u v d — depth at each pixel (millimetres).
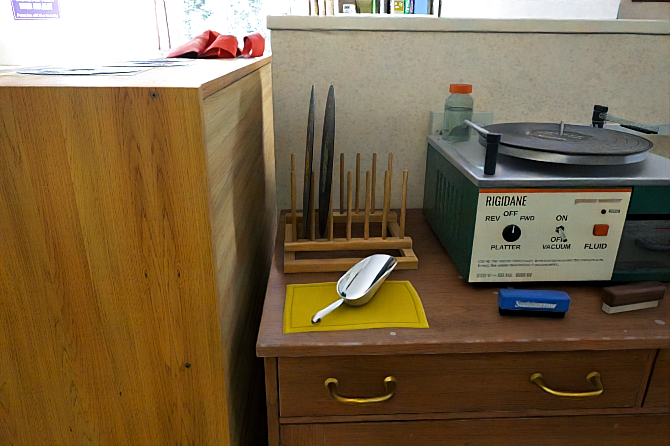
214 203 637
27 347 659
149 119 559
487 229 792
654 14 4486
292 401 743
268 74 1433
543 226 796
